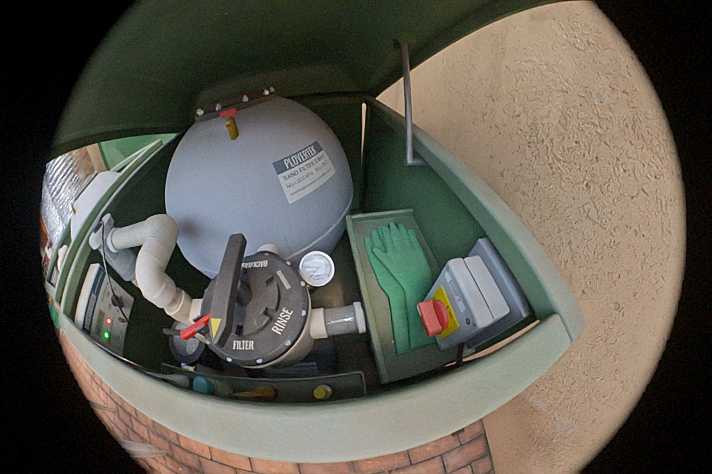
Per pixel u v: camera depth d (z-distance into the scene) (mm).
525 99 298
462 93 513
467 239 331
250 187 364
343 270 963
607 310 149
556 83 196
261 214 388
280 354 235
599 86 96
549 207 313
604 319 151
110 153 533
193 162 323
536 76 237
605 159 148
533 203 358
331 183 505
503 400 82
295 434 73
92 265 156
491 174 488
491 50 322
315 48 505
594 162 177
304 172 432
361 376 283
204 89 558
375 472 349
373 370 641
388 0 213
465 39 389
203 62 353
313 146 455
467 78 464
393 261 420
